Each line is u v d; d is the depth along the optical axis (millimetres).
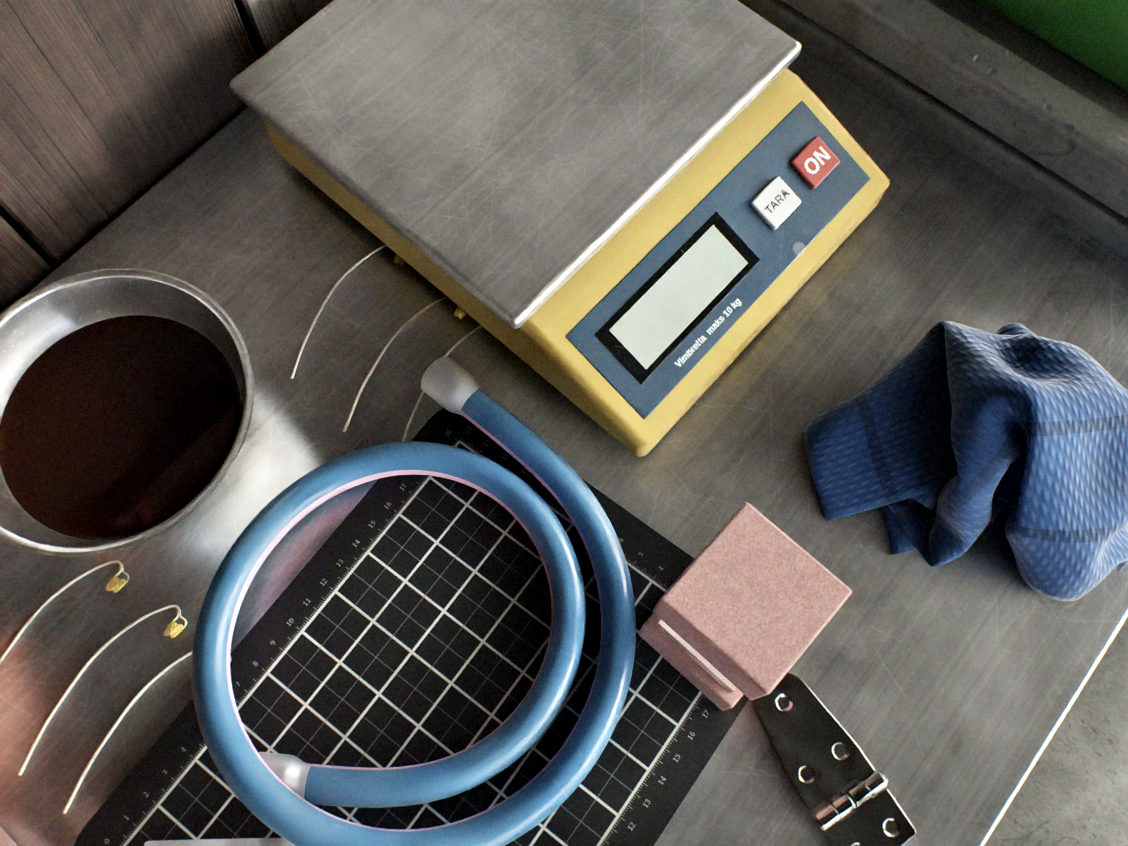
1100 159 529
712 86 517
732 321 509
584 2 537
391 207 488
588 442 521
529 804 436
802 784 457
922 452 493
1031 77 543
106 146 534
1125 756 1244
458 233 483
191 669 446
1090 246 568
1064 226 573
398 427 523
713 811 456
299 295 550
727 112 512
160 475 485
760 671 375
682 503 509
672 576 492
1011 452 459
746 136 524
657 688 472
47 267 558
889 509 506
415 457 494
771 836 452
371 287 553
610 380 487
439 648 478
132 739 464
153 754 459
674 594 385
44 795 455
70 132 509
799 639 380
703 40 528
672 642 455
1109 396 459
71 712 468
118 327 513
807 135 534
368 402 528
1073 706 1266
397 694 470
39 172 509
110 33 489
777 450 520
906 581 496
